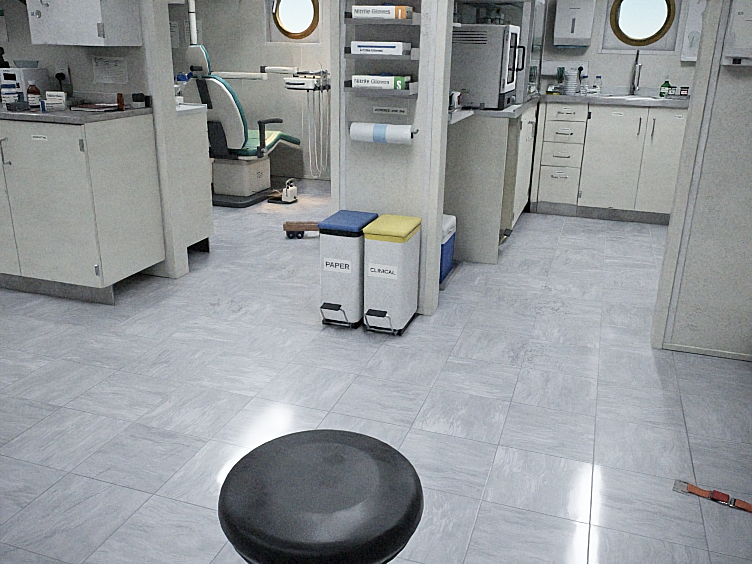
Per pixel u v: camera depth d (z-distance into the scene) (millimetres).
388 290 2958
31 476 2024
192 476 2039
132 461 2106
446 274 3813
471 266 4012
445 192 4019
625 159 4928
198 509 1897
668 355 2905
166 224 3606
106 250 3222
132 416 2355
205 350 2864
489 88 3791
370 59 2987
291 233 4483
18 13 3507
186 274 3779
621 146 4909
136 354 2815
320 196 5734
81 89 3528
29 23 3179
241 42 6248
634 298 3555
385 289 2961
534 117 4938
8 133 3114
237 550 1052
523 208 4994
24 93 3383
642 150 4872
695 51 5077
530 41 4074
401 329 3034
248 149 5277
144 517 1861
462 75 3817
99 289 3315
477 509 1920
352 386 2590
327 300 3074
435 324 3176
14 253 3336
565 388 2608
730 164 2660
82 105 3257
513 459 2155
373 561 1026
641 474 2092
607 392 2584
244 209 5245
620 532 1841
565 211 5245
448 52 2924
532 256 4225
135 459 2116
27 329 3033
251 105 6413
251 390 2545
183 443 2204
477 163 3904
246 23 6175
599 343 3008
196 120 3866
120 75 3423
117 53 3392
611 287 3710
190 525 1834
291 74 6188
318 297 3480
